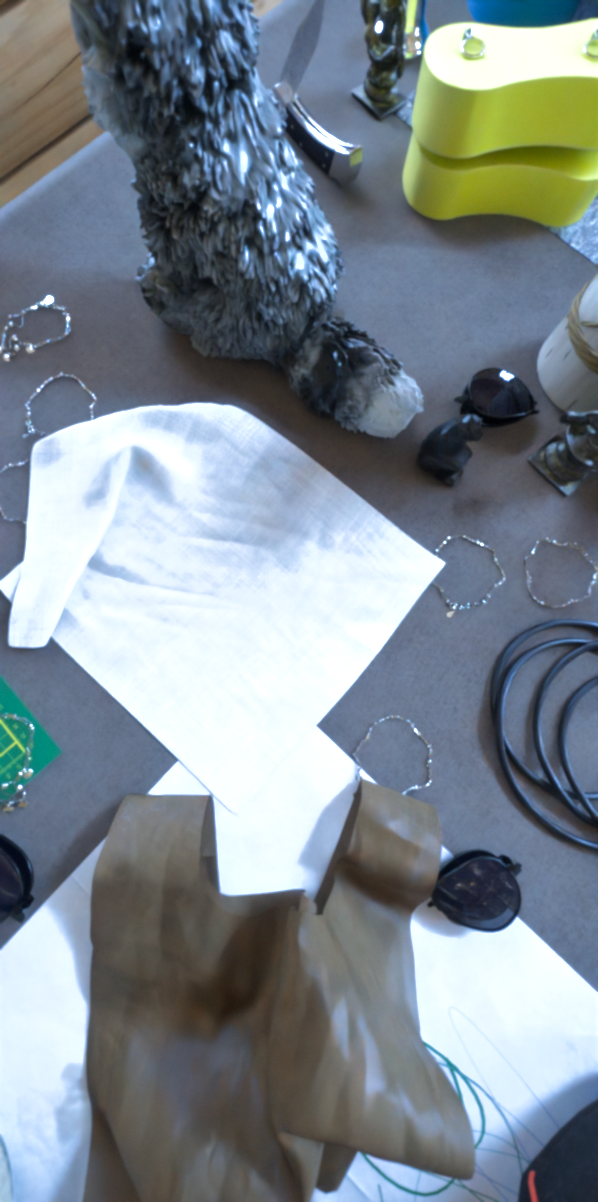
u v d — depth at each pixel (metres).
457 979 0.289
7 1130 0.270
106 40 0.217
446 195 0.376
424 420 0.362
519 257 0.392
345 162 0.378
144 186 0.277
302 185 0.278
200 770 0.309
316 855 0.301
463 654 0.328
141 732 0.314
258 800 0.307
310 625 0.329
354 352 0.312
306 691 0.320
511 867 0.284
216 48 0.227
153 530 0.340
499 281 0.387
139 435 0.349
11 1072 0.276
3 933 0.290
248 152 0.258
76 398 0.360
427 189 0.378
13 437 0.353
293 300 0.301
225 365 0.368
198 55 0.226
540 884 0.301
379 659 0.326
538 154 0.363
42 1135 0.270
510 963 0.292
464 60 0.319
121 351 0.368
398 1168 0.270
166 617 0.327
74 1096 0.274
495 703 0.316
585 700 0.324
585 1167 0.241
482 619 0.333
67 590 0.319
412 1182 0.269
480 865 0.284
